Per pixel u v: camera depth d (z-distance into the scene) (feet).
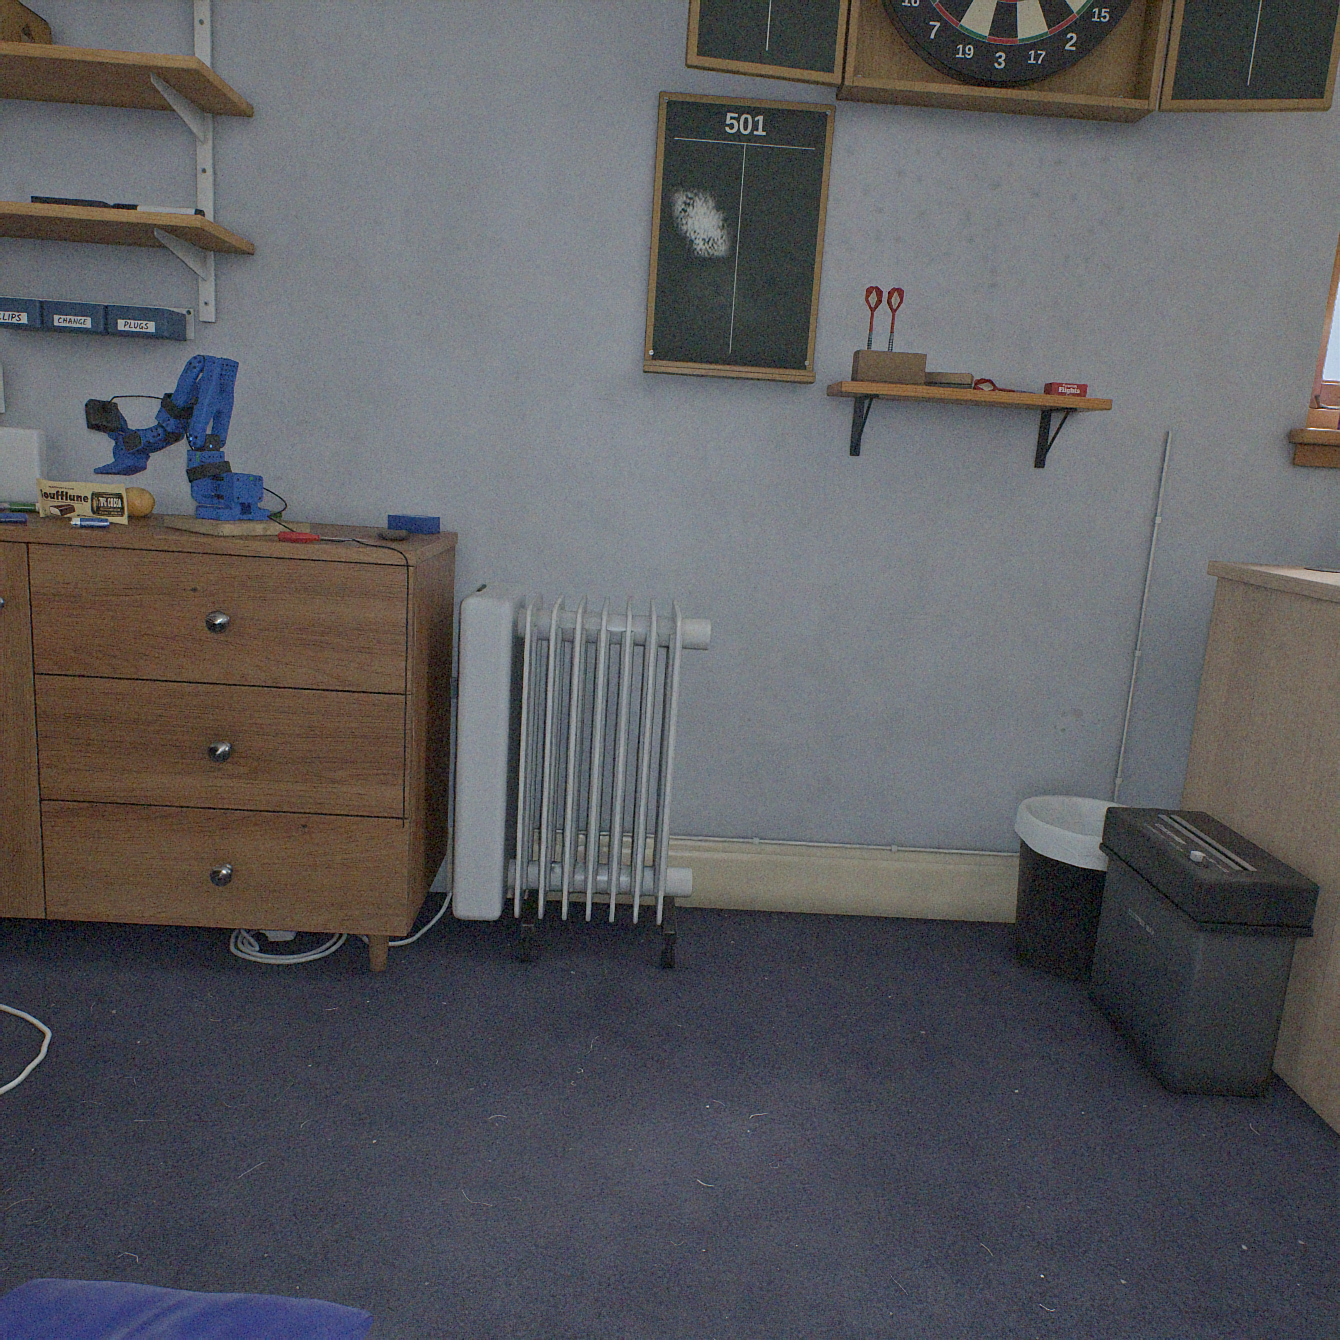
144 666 5.335
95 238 5.964
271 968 5.839
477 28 5.985
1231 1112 5.080
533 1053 5.190
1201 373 6.452
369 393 6.348
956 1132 4.788
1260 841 5.688
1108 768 6.917
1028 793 6.936
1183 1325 3.773
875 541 6.595
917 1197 4.345
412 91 6.039
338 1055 5.068
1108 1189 4.470
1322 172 6.249
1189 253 6.316
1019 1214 4.284
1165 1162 4.673
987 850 7.004
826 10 5.758
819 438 6.467
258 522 5.549
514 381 6.357
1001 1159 4.620
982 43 5.916
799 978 6.115
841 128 6.135
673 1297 3.749
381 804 5.504
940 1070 5.273
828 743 6.836
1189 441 6.528
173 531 5.409
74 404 6.317
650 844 6.911
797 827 6.939
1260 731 5.744
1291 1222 4.342
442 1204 4.129
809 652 6.719
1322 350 6.868
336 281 6.223
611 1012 5.614
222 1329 1.873
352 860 5.558
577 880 6.292
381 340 6.292
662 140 6.086
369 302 6.250
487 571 6.569
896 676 6.763
